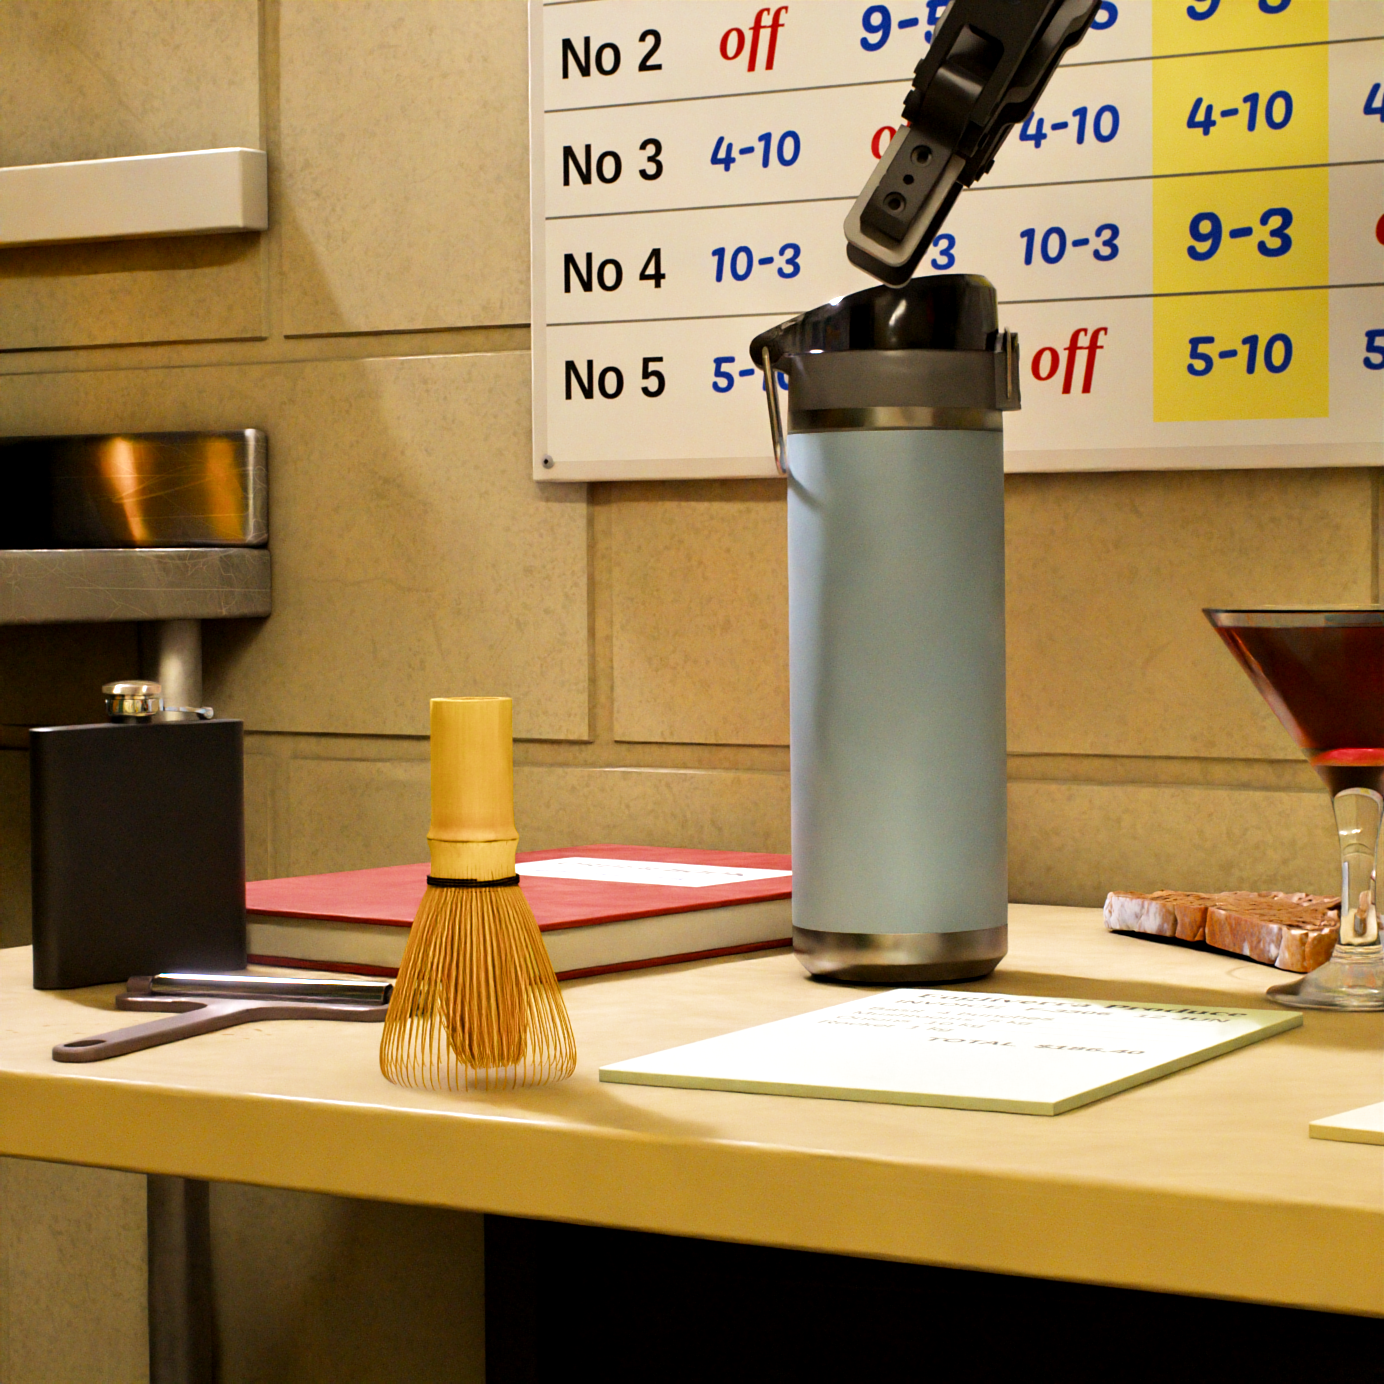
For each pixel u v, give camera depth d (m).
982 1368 1.563
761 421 1.641
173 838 1.339
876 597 1.282
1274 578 1.521
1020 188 1.564
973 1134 0.971
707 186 1.652
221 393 1.833
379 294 1.775
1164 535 1.548
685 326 1.662
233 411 1.829
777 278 1.634
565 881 1.476
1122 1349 1.526
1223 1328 1.500
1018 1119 0.995
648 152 1.669
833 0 1.612
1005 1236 0.918
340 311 1.789
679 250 1.662
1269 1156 0.932
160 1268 1.802
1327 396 1.490
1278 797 1.524
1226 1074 1.076
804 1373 1.613
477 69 1.738
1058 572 1.577
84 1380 1.910
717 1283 1.637
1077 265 1.551
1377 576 1.499
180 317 1.846
